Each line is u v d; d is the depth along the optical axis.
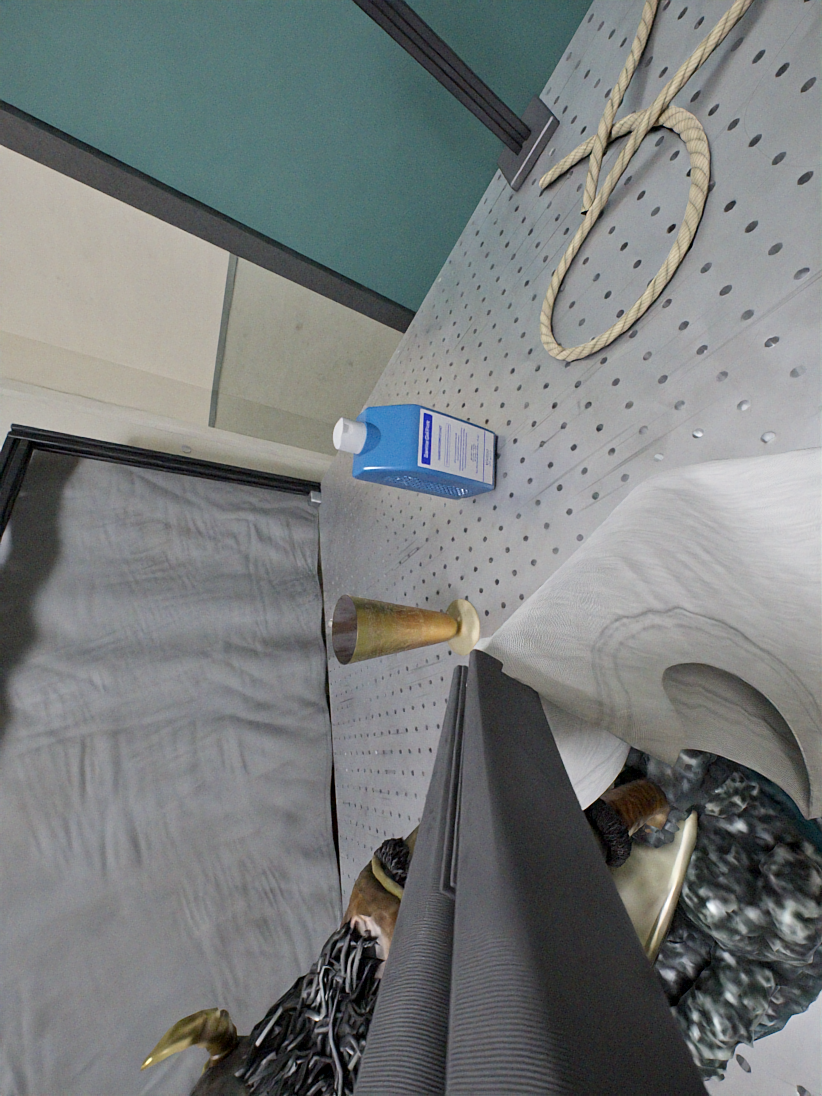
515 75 0.617
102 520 0.686
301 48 0.559
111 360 0.922
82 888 0.491
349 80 0.594
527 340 0.372
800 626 0.163
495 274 0.425
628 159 0.283
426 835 0.070
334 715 0.708
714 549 0.180
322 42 0.557
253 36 0.543
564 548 0.312
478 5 0.550
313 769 0.676
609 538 0.169
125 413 0.868
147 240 0.724
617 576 0.144
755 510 0.201
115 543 0.688
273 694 0.713
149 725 0.595
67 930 0.469
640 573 0.149
